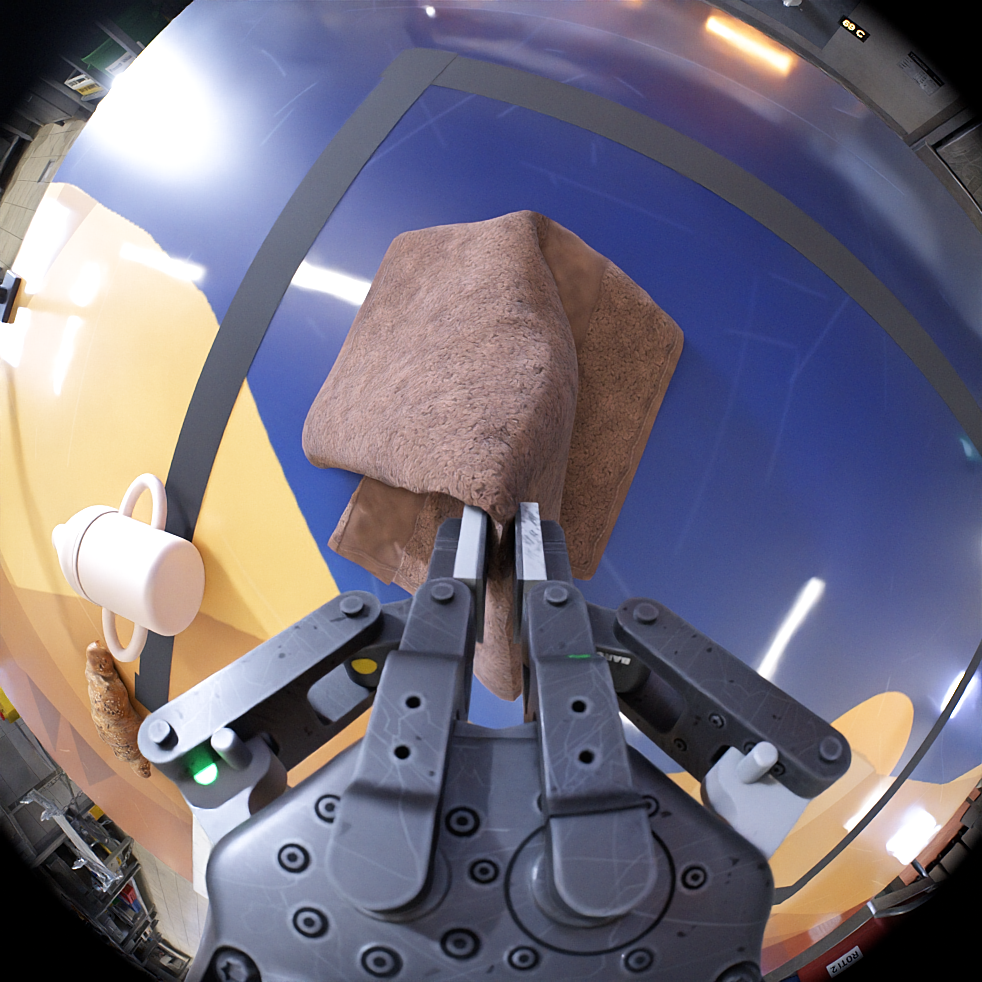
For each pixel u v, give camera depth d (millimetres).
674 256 212
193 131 215
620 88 200
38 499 255
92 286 232
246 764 52
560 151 209
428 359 169
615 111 202
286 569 240
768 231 205
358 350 215
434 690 60
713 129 199
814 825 244
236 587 244
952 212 179
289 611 243
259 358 230
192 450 237
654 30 189
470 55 202
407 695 59
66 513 252
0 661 301
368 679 84
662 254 212
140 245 227
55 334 239
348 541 224
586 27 193
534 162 210
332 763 53
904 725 229
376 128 212
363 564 227
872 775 236
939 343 199
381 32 201
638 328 202
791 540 222
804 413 215
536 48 199
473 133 210
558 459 165
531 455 136
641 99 200
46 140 1018
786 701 57
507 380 148
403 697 58
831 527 220
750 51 183
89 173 222
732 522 224
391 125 211
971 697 222
